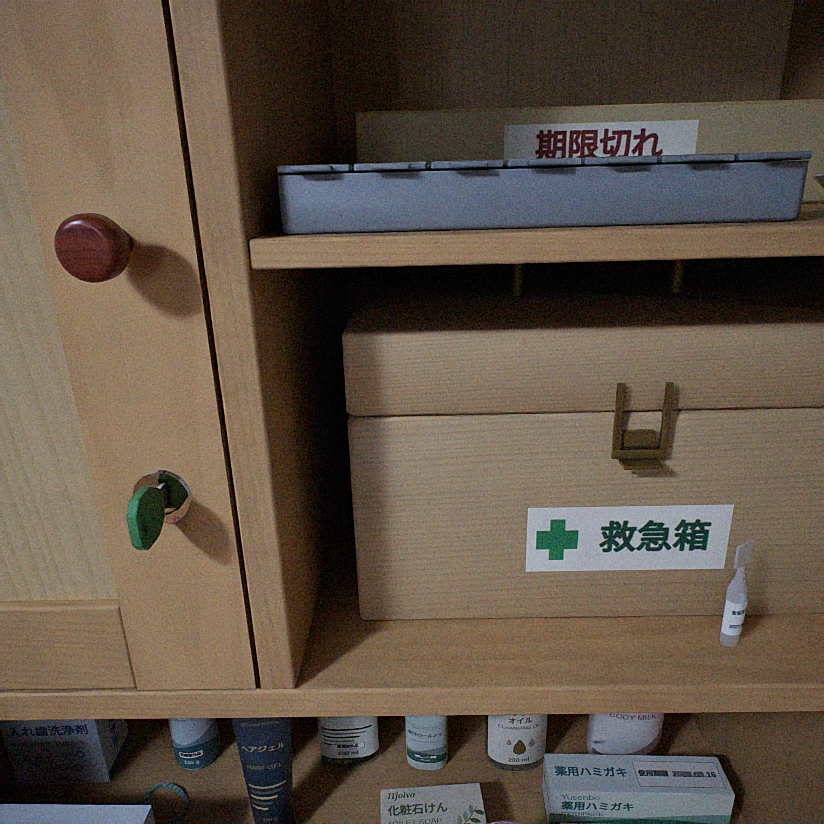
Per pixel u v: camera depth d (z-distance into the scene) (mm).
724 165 254
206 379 265
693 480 337
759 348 312
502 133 388
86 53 225
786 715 514
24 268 257
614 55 497
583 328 311
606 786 567
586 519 345
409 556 354
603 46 495
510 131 387
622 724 612
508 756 628
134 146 235
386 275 556
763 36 492
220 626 307
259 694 321
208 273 251
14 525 297
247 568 296
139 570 297
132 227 245
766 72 500
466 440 330
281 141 313
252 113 260
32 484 289
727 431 327
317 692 320
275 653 312
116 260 225
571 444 331
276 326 294
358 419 329
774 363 315
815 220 265
